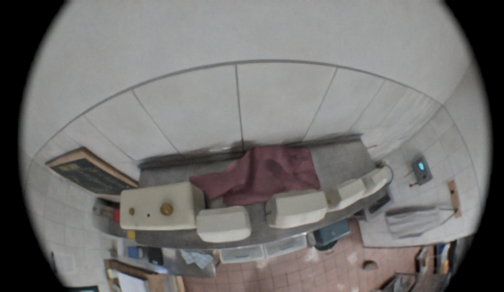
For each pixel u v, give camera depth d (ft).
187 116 0.871
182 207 0.811
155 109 0.743
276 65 0.672
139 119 0.764
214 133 1.090
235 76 0.697
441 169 1.465
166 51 0.471
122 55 0.379
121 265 1.954
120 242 2.367
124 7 0.195
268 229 1.072
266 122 1.089
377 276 3.400
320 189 1.270
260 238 1.028
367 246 4.490
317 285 3.941
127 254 2.317
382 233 3.753
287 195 0.772
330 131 1.392
